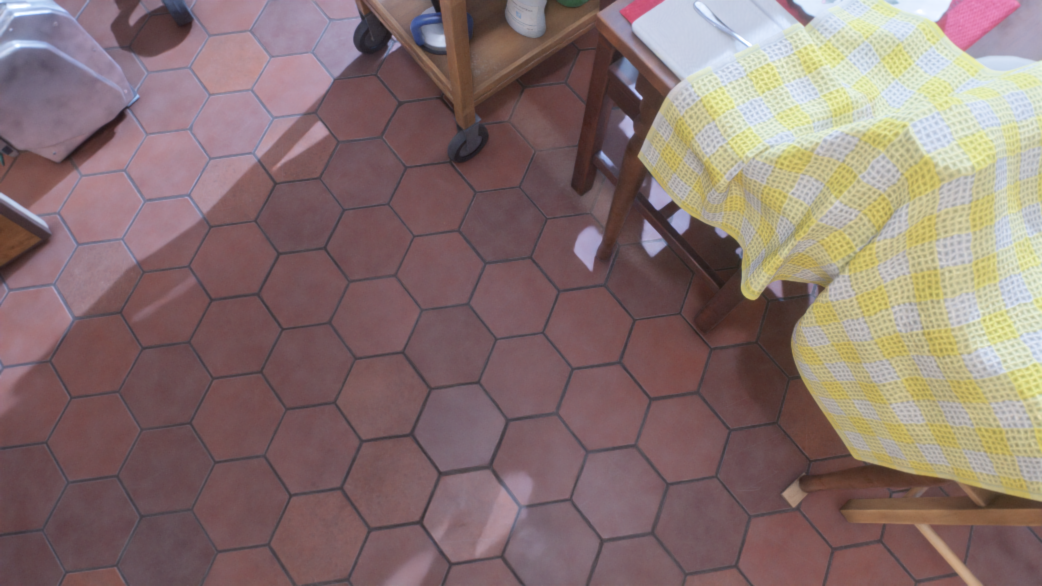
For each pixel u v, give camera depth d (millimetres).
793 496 1308
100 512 1291
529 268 1448
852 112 686
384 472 1319
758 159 665
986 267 585
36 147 1384
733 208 763
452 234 1469
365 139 1537
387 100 1565
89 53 1360
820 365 745
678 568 1275
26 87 1281
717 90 695
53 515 1288
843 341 695
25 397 1353
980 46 735
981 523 1004
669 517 1302
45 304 1412
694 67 708
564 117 1557
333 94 1568
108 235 1459
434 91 1574
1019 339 590
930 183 556
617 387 1375
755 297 723
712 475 1327
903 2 741
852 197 607
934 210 571
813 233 646
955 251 580
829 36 710
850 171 606
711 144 699
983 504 989
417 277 1438
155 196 1488
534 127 1548
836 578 1272
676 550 1284
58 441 1329
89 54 1362
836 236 646
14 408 1347
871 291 638
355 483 1313
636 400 1368
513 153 1528
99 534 1279
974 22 740
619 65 1049
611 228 1289
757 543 1289
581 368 1388
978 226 571
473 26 1383
